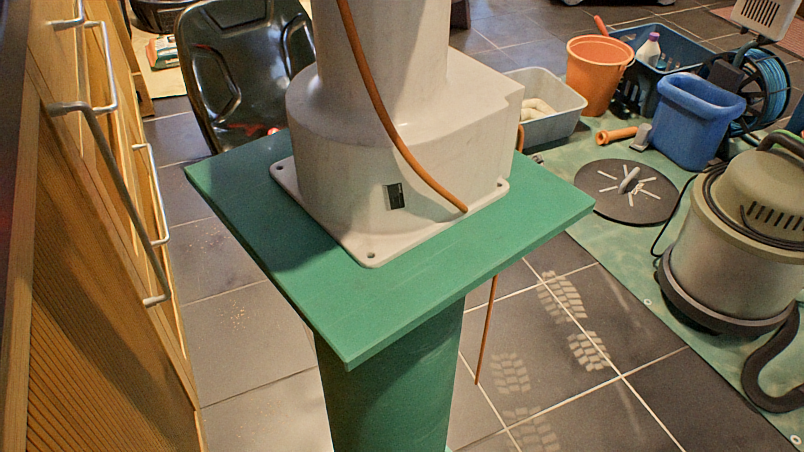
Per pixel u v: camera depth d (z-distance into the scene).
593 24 2.637
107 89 1.094
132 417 0.525
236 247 1.528
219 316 1.356
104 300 0.549
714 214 1.173
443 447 0.635
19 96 0.410
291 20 1.652
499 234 0.368
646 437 1.145
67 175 0.560
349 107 0.322
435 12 0.293
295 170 0.407
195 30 1.509
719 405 1.200
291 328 1.333
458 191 0.360
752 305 1.221
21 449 0.274
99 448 0.405
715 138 1.706
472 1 2.823
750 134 1.950
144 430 0.552
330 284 0.334
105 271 0.594
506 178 0.411
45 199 0.457
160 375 0.725
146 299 0.747
